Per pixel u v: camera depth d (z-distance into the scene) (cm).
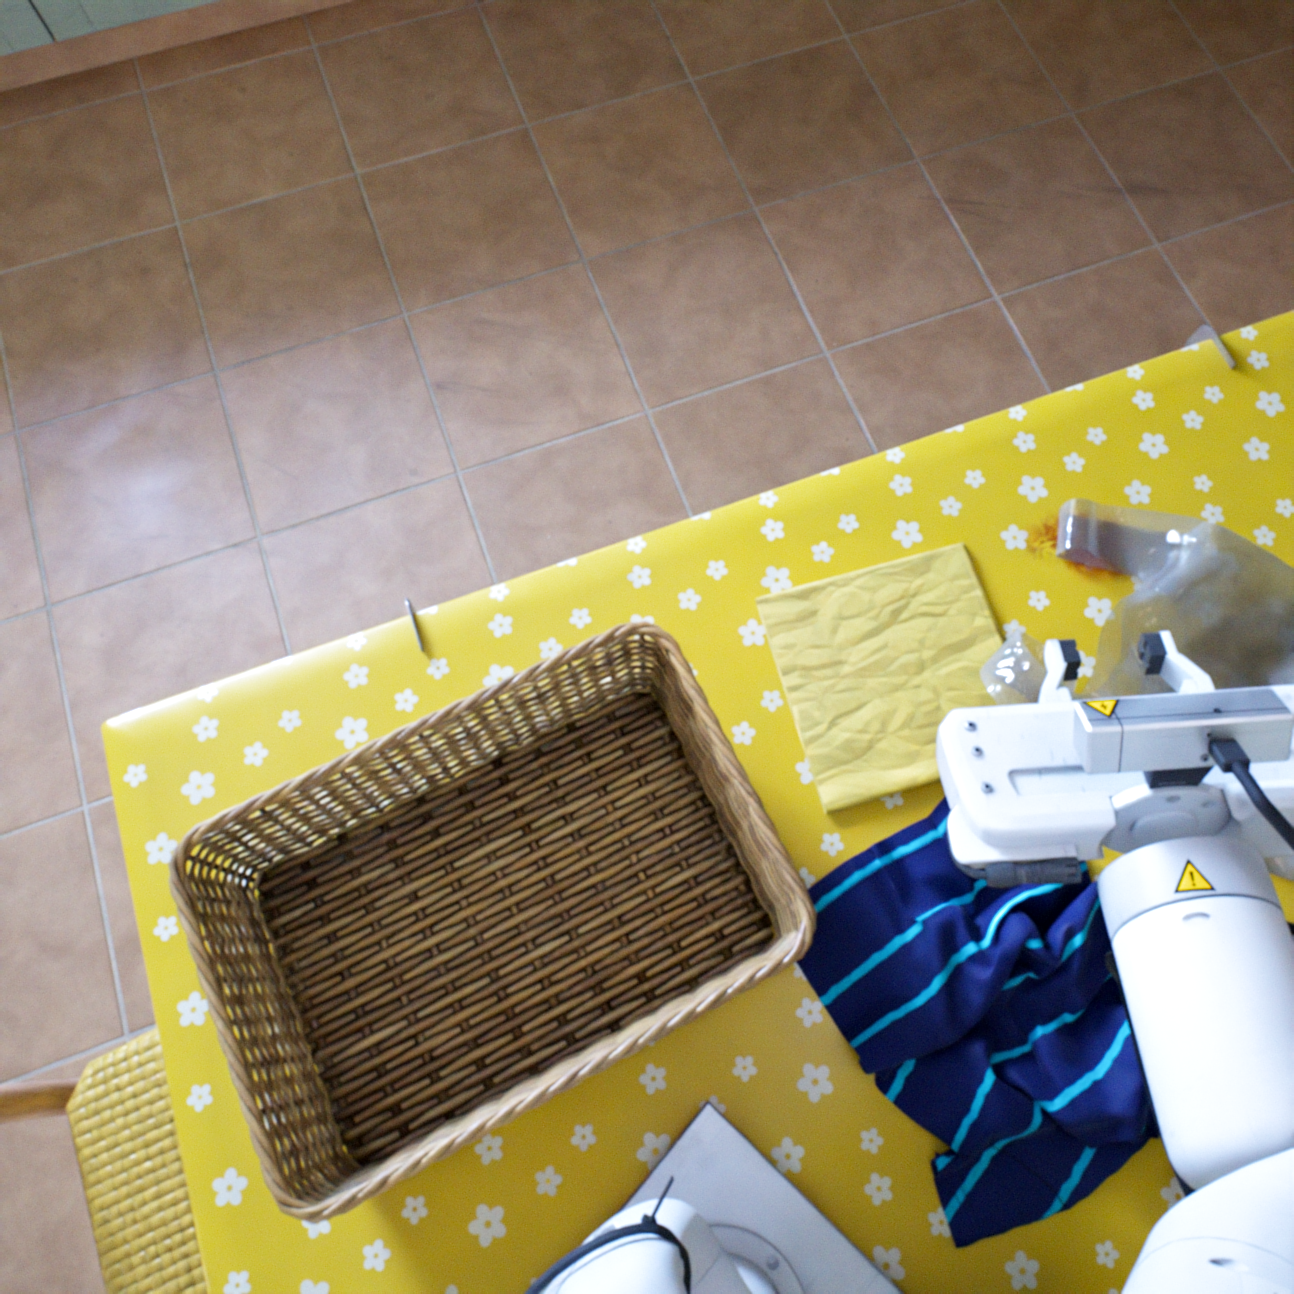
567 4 230.7
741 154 216.9
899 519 105.7
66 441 190.7
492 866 92.2
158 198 210.2
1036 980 89.1
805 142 218.3
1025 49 228.6
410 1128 85.2
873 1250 83.2
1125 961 50.9
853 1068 87.9
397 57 224.4
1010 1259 83.2
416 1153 76.0
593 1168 84.9
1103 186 215.8
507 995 88.9
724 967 89.7
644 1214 51.8
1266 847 55.8
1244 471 108.4
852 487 106.9
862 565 103.9
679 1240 52.2
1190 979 47.6
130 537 184.4
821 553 104.2
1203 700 52.0
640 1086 87.1
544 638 100.6
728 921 91.1
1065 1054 86.1
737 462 191.8
